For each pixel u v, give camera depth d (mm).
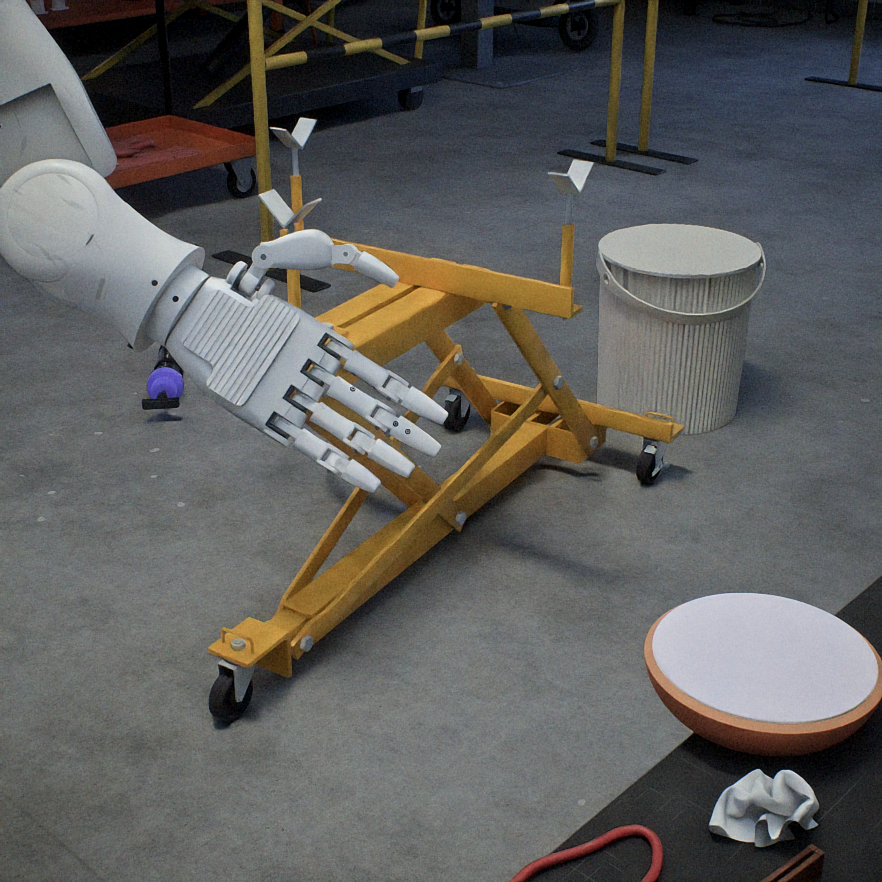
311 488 2434
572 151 4550
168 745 1794
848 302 3287
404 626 2043
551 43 6380
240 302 850
